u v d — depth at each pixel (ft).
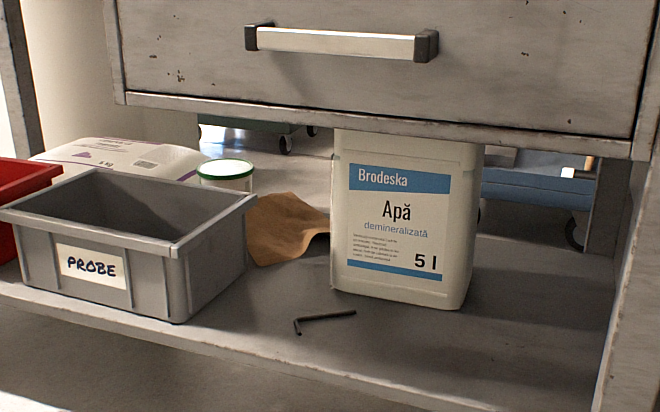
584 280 3.088
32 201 2.952
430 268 2.744
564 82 1.595
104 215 3.401
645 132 1.571
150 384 3.433
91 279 2.768
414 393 2.289
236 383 3.451
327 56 1.787
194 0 1.868
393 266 2.801
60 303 2.824
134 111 4.793
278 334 2.620
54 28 4.570
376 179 2.678
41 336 3.842
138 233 3.357
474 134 1.721
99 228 2.631
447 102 1.715
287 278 3.068
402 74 1.731
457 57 1.664
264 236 3.344
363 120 1.818
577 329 2.684
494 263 3.246
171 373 3.524
